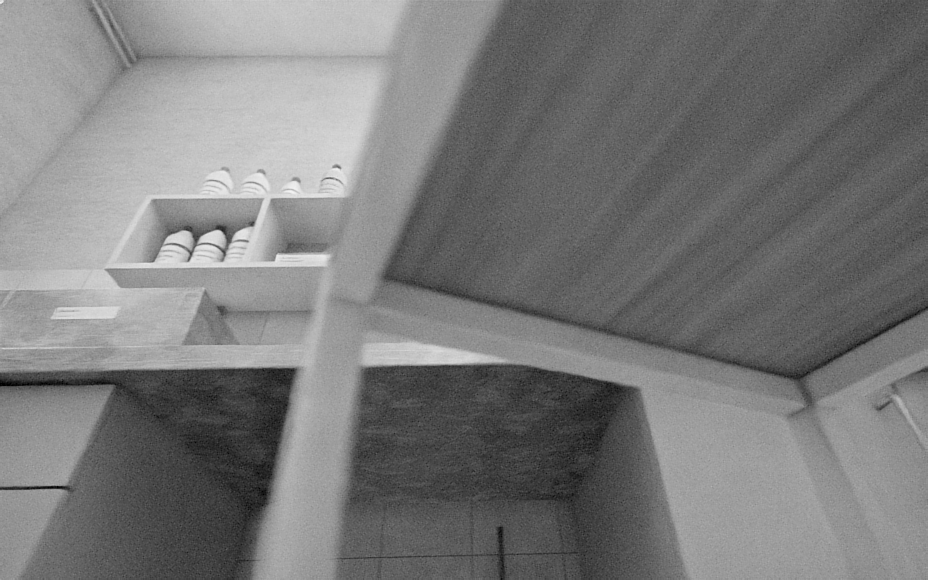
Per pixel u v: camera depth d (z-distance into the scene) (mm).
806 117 257
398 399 784
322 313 304
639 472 723
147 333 963
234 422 832
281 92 2345
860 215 310
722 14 217
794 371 456
